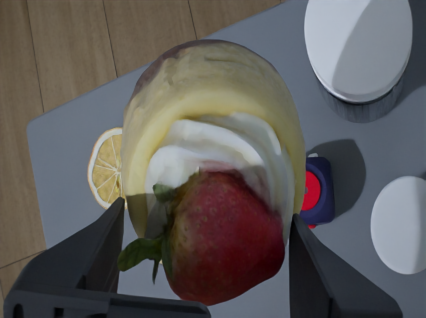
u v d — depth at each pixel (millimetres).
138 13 1328
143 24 1322
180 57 264
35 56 1377
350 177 466
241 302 476
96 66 1339
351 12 391
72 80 1349
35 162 528
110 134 509
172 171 239
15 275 1339
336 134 472
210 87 242
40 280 183
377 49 385
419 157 456
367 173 464
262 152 239
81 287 191
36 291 177
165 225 246
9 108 1381
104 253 219
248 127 241
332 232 466
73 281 186
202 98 240
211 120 240
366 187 463
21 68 1383
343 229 464
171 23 1308
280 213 248
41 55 1374
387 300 194
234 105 242
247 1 1274
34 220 1340
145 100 256
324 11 395
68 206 517
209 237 231
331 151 471
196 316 179
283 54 487
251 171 241
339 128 472
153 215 246
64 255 201
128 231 502
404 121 461
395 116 463
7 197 1361
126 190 257
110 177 507
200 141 236
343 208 465
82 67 1346
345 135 470
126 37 1329
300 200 262
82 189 515
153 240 246
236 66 252
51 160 524
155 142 244
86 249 207
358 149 467
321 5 396
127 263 239
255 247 240
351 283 203
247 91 244
